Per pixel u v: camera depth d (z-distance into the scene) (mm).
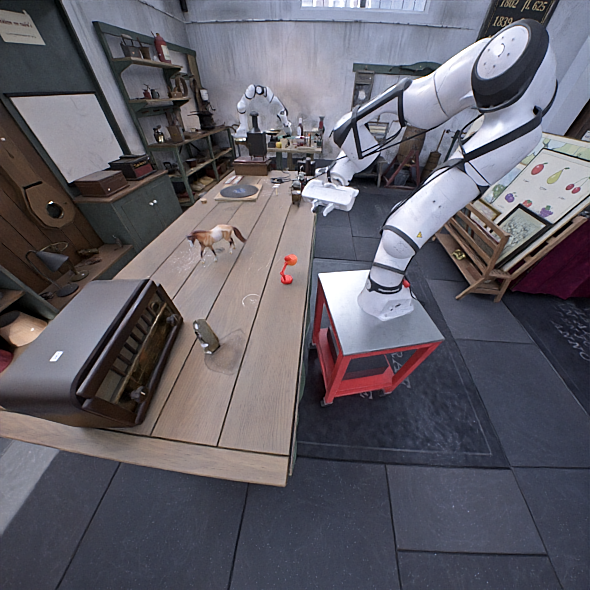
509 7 2338
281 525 806
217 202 1227
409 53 2778
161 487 875
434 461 964
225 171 3807
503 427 1064
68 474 883
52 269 1277
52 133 1439
